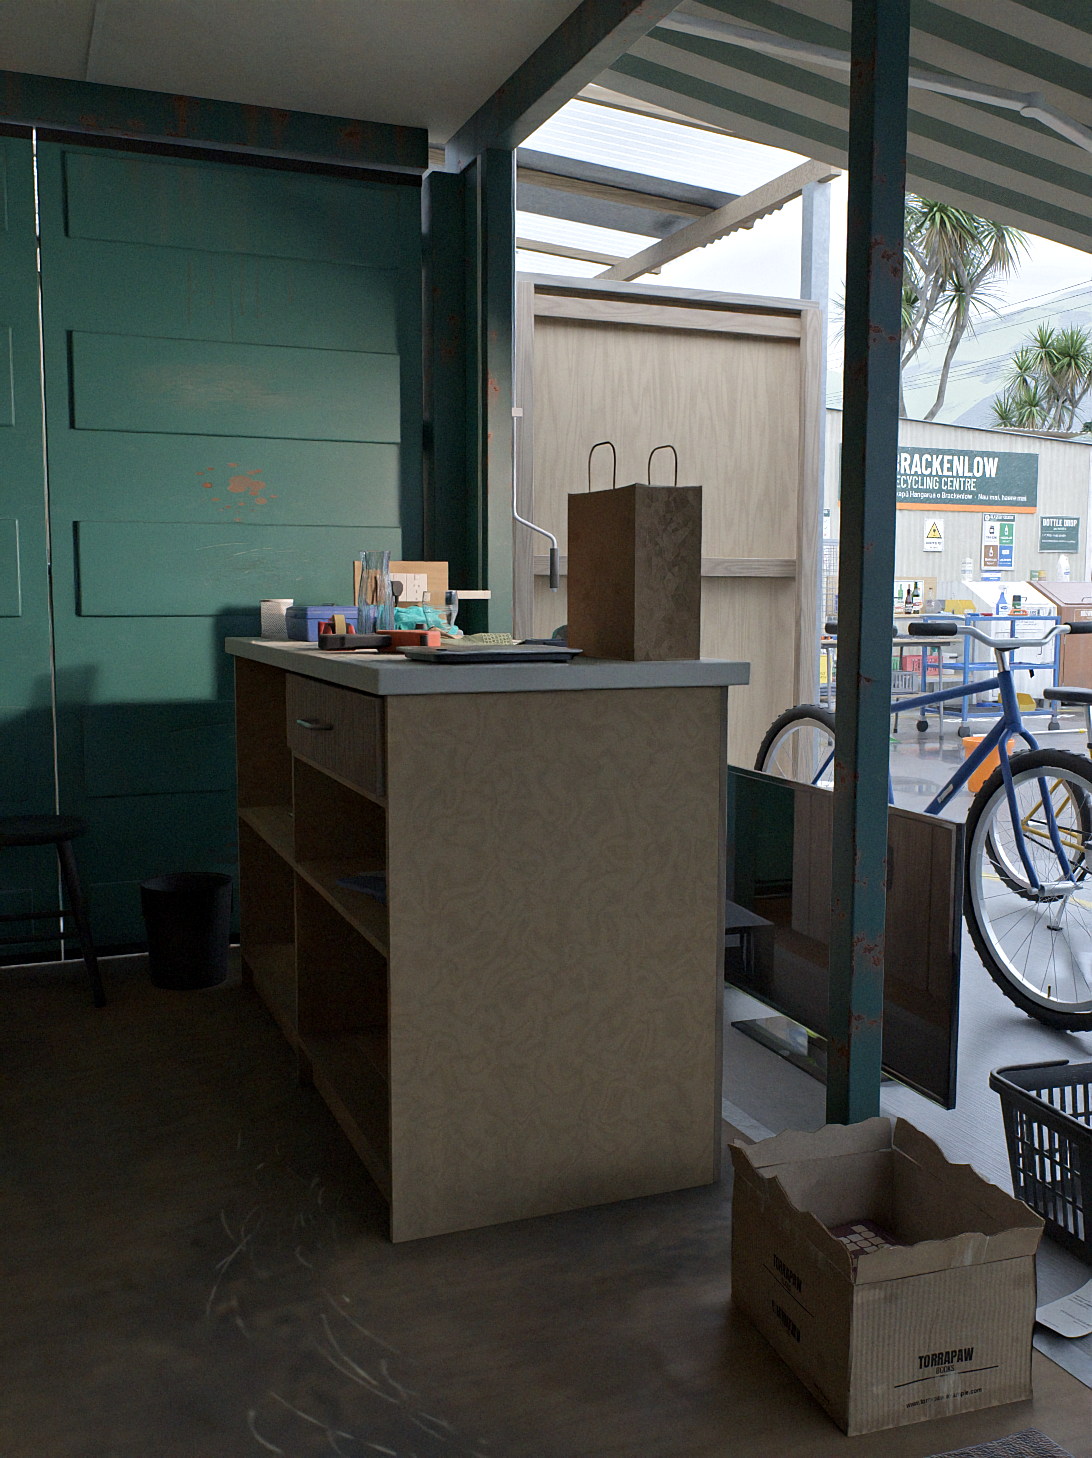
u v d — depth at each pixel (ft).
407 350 12.636
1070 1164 6.682
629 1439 5.297
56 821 11.122
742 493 16.379
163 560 11.925
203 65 10.891
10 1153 7.989
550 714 6.949
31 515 11.518
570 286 15.083
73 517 11.648
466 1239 6.935
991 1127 8.407
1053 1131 6.777
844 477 6.918
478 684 6.713
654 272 22.228
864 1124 6.527
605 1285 6.476
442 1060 6.898
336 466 12.482
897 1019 8.772
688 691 7.246
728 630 16.482
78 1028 10.284
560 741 6.985
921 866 8.474
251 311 12.059
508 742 6.874
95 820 11.954
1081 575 45.000
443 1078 6.910
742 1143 6.337
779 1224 5.858
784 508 16.625
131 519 11.833
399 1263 6.685
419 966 6.802
